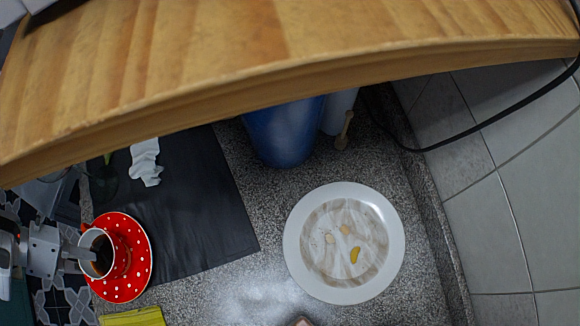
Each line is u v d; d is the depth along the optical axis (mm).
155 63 96
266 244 462
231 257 452
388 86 500
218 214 477
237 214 477
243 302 428
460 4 113
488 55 119
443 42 104
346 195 475
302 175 504
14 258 259
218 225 470
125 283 417
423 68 119
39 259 301
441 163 404
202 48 98
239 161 511
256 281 440
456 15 109
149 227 464
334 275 441
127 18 106
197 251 454
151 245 453
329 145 524
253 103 111
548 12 122
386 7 108
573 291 171
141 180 494
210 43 99
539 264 226
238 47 98
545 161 209
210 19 104
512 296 271
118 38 102
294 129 348
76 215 634
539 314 219
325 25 103
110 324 390
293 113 308
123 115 92
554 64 171
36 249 292
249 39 100
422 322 414
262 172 505
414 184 479
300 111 305
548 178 208
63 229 1306
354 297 416
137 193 484
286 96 113
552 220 206
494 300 309
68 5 115
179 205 480
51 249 309
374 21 104
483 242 330
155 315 401
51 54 101
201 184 494
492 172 296
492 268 313
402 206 486
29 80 96
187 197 485
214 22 103
